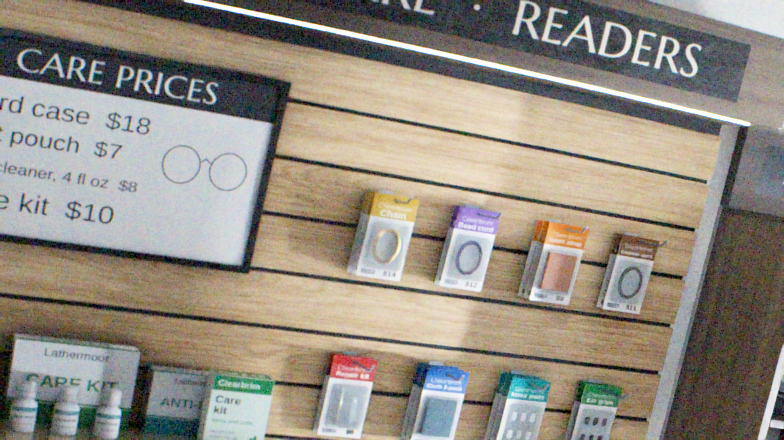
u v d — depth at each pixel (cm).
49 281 197.3
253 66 204.3
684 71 221.7
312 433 224.9
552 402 246.1
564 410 249.1
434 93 220.1
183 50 198.4
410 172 221.7
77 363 197.3
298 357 220.4
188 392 207.1
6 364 197.1
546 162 233.3
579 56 211.9
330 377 220.2
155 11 195.8
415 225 224.6
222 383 202.0
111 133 195.8
